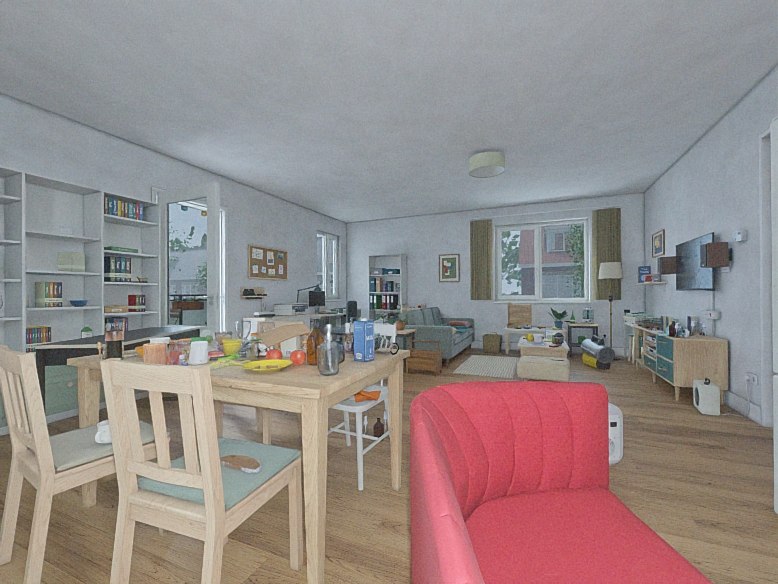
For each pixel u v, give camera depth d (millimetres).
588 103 3018
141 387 980
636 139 3728
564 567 776
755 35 2233
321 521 1174
